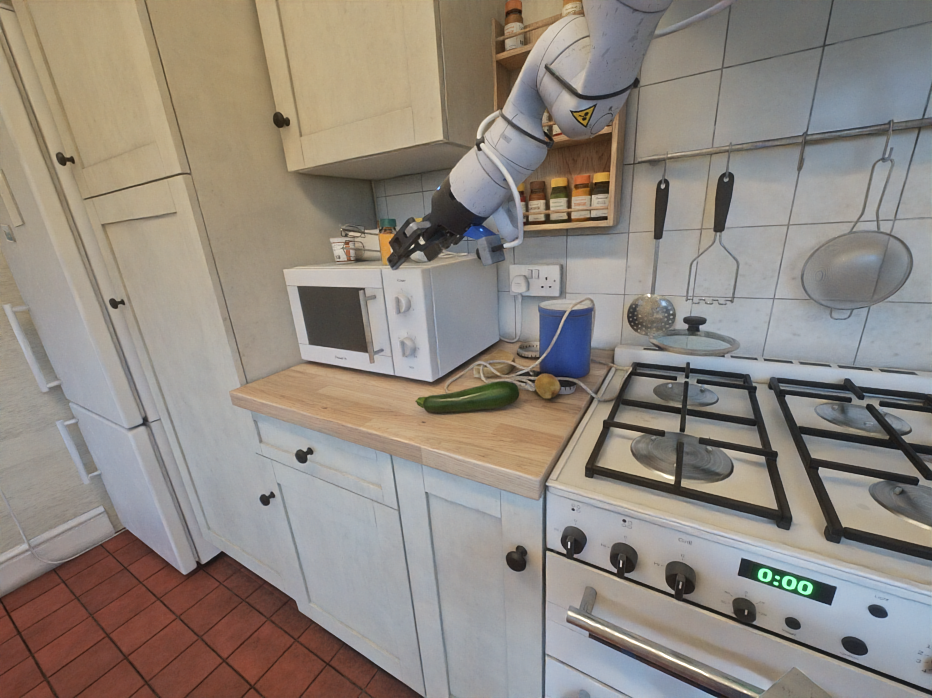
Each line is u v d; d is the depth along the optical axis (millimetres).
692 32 760
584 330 832
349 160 902
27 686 1168
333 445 804
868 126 652
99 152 982
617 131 799
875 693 412
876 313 750
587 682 630
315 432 824
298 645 1234
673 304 925
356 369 1018
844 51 669
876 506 475
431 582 776
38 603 1445
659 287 929
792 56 702
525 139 410
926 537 427
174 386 1204
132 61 790
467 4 770
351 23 785
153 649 1251
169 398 1256
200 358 1051
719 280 863
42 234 1096
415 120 770
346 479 819
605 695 619
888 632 393
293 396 870
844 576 394
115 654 1244
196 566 1506
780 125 737
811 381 768
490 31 857
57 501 1603
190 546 1487
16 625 1367
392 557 821
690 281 892
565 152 935
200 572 1534
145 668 1196
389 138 813
